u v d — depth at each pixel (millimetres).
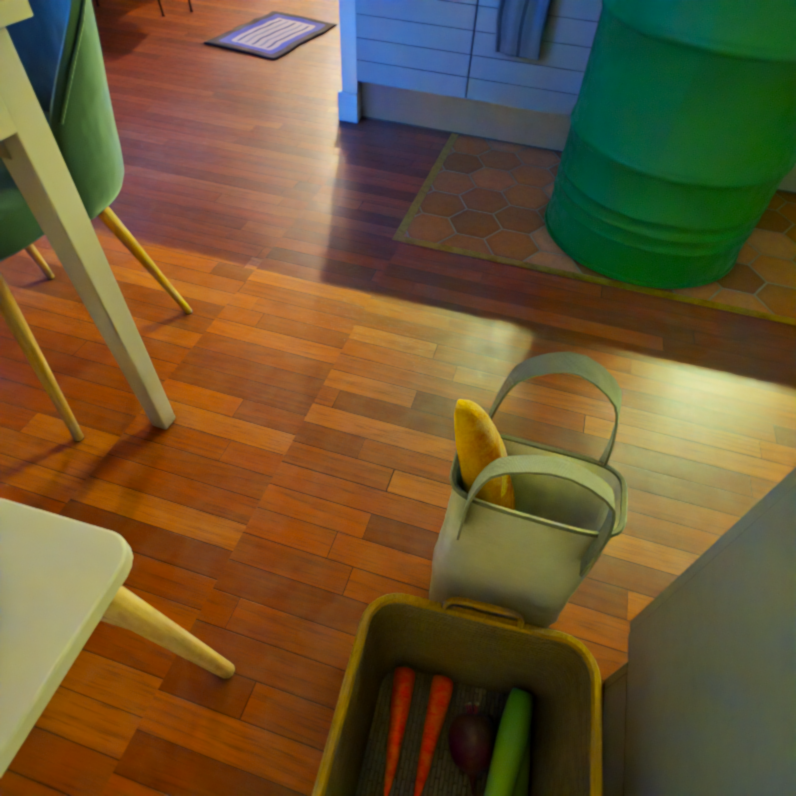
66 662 452
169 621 656
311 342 1339
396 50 1916
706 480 1126
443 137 2102
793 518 487
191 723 807
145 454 1108
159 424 1134
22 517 524
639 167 1336
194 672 851
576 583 662
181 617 904
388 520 1035
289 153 1964
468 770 746
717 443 1190
